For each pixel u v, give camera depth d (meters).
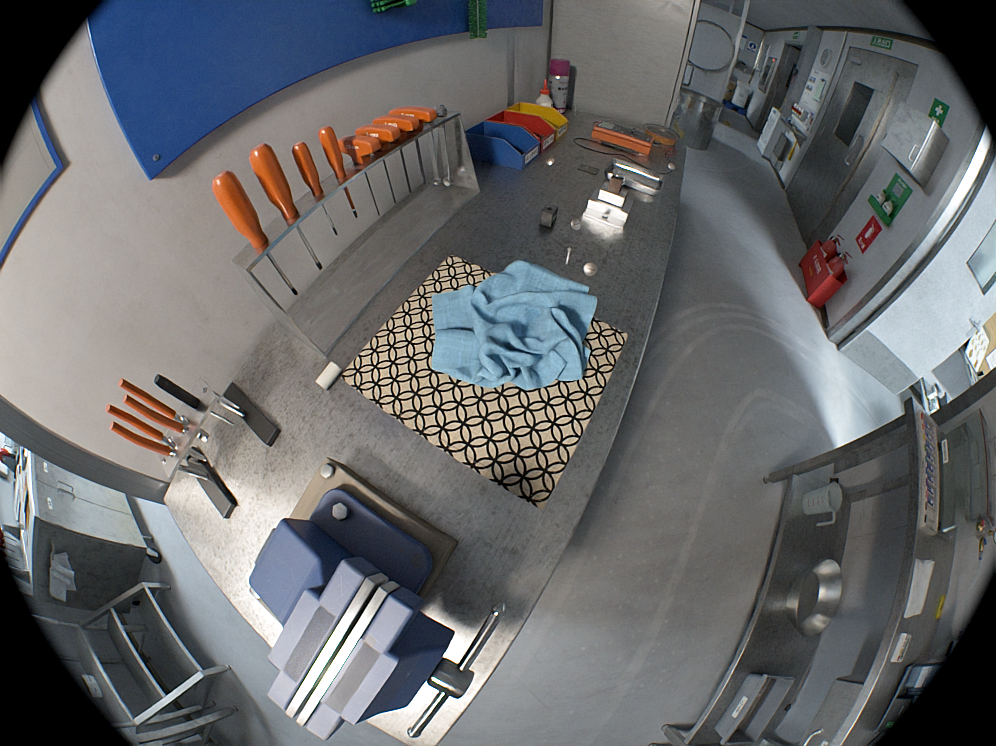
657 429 1.209
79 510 0.381
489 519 0.311
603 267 0.489
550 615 0.873
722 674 0.645
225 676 0.551
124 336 0.202
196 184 0.230
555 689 0.715
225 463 0.325
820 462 0.743
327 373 0.375
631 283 0.472
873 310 1.053
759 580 0.840
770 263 1.763
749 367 1.344
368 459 0.341
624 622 0.840
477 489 0.327
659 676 0.699
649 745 0.505
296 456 0.339
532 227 0.537
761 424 1.192
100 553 0.399
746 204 2.161
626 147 0.742
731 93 4.212
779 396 1.257
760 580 0.839
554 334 0.365
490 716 0.655
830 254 1.417
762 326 1.475
